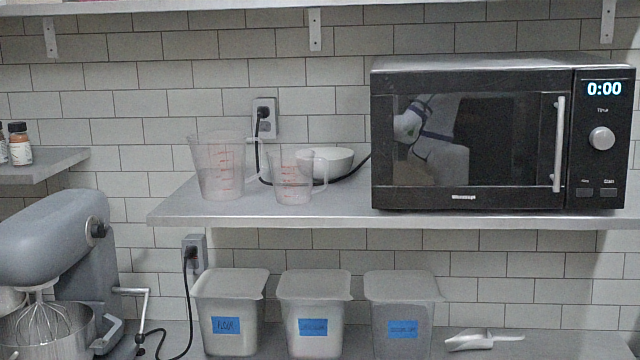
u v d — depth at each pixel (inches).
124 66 67.97
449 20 63.21
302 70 66.02
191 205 56.41
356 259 70.58
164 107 68.62
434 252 69.40
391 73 48.95
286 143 68.15
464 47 63.70
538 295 69.34
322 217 52.30
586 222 50.03
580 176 49.34
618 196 49.41
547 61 52.24
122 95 68.79
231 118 68.12
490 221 50.85
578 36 62.28
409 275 67.45
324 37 64.94
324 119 67.05
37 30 68.02
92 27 67.29
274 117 65.43
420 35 63.87
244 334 65.37
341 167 61.14
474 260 69.13
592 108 47.98
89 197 60.60
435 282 65.27
